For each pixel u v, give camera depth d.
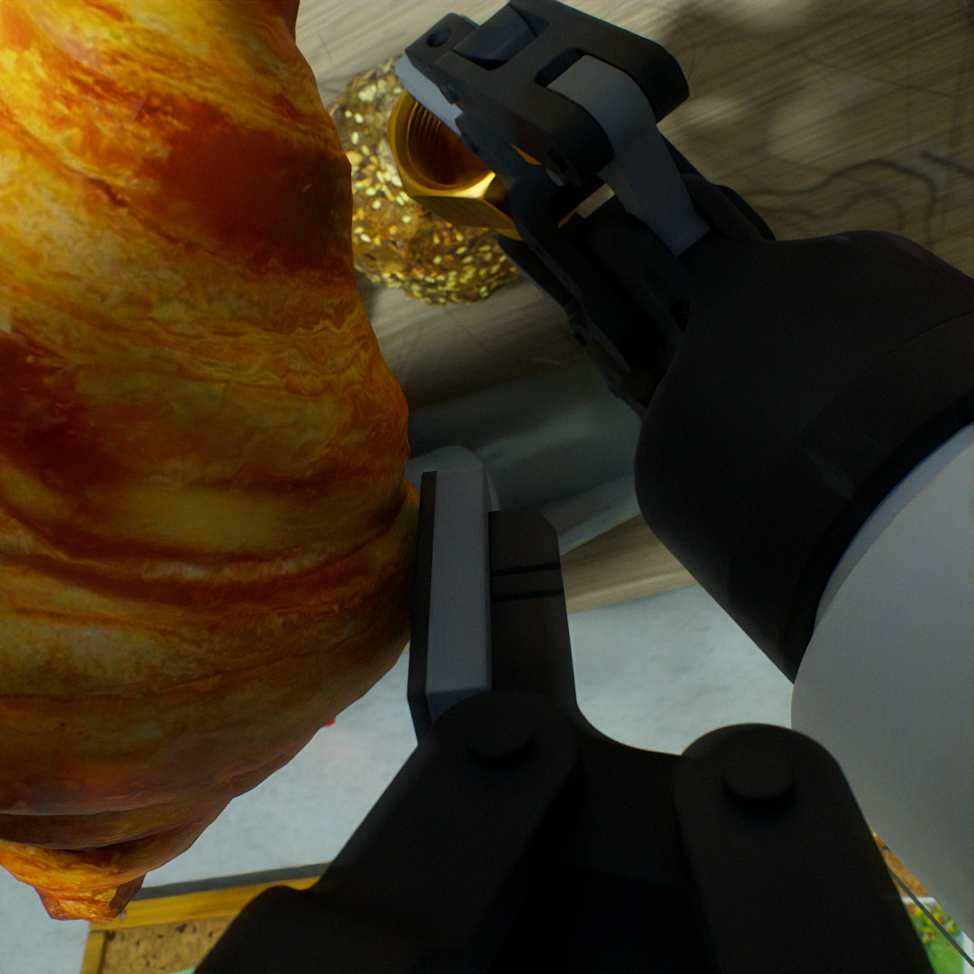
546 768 0.083
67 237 0.090
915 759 0.159
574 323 0.302
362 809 0.665
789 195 0.473
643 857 0.082
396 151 0.290
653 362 0.254
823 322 0.188
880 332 0.183
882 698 0.162
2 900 0.796
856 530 0.180
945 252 0.497
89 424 0.094
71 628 0.101
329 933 0.069
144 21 0.086
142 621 0.103
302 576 0.110
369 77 0.421
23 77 0.089
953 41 0.410
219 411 0.097
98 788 0.109
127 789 0.110
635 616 0.627
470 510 0.115
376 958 0.067
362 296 0.534
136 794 0.111
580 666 0.631
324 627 0.112
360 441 0.109
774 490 0.184
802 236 0.492
